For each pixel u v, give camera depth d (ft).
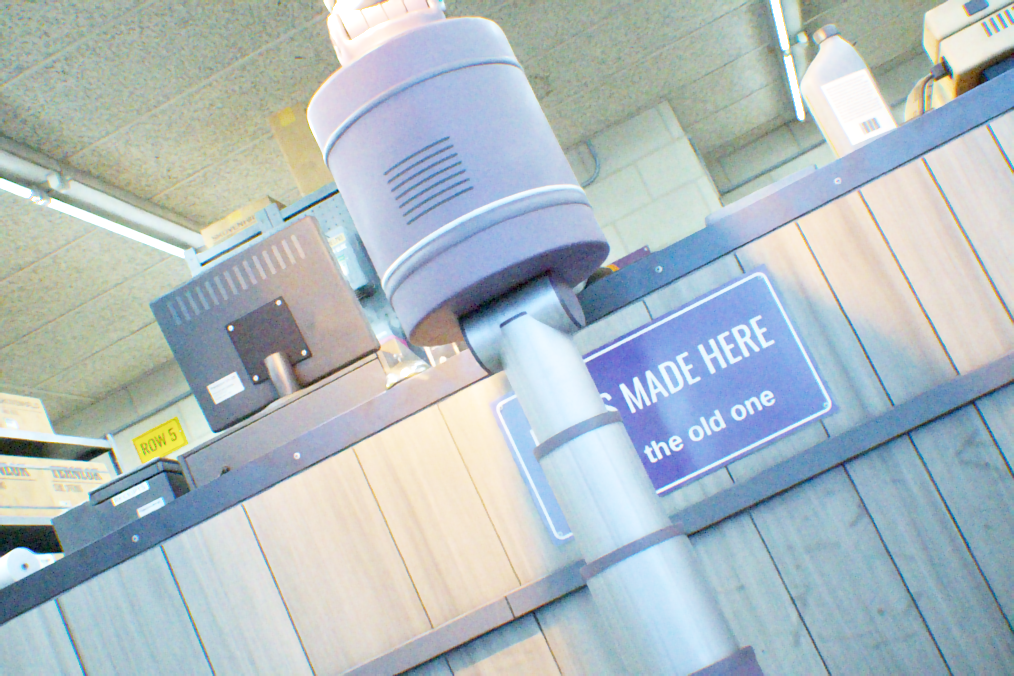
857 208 7.539
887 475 7.363
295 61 16.876
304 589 7.998
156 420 24.909
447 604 7.807
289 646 7.983
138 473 9.117
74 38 14.454
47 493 18.591
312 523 8.028
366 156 6.609
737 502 7.466
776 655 7.392
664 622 6.273
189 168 18.283
